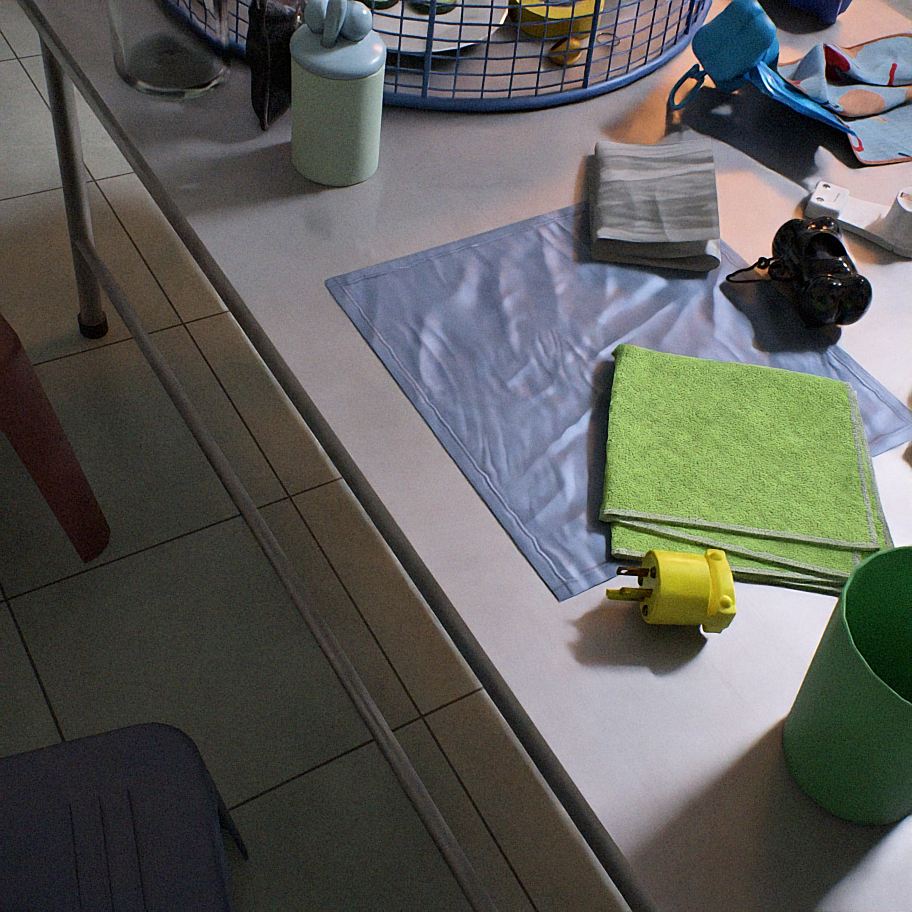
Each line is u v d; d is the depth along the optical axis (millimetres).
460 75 887
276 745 1115
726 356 762
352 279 769
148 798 794
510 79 897
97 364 1398
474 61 953
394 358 727
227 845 1051
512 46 973
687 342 767
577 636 613
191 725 1118
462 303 767
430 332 746
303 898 1029
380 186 837
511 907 1044
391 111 896
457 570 631
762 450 699
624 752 573
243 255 773
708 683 604
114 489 1284
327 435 686
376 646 1194
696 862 543
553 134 901
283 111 851
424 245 801
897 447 727
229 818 935
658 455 687
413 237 805
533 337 753
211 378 1405
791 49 1016
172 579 1219
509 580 630
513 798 1108
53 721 1107
